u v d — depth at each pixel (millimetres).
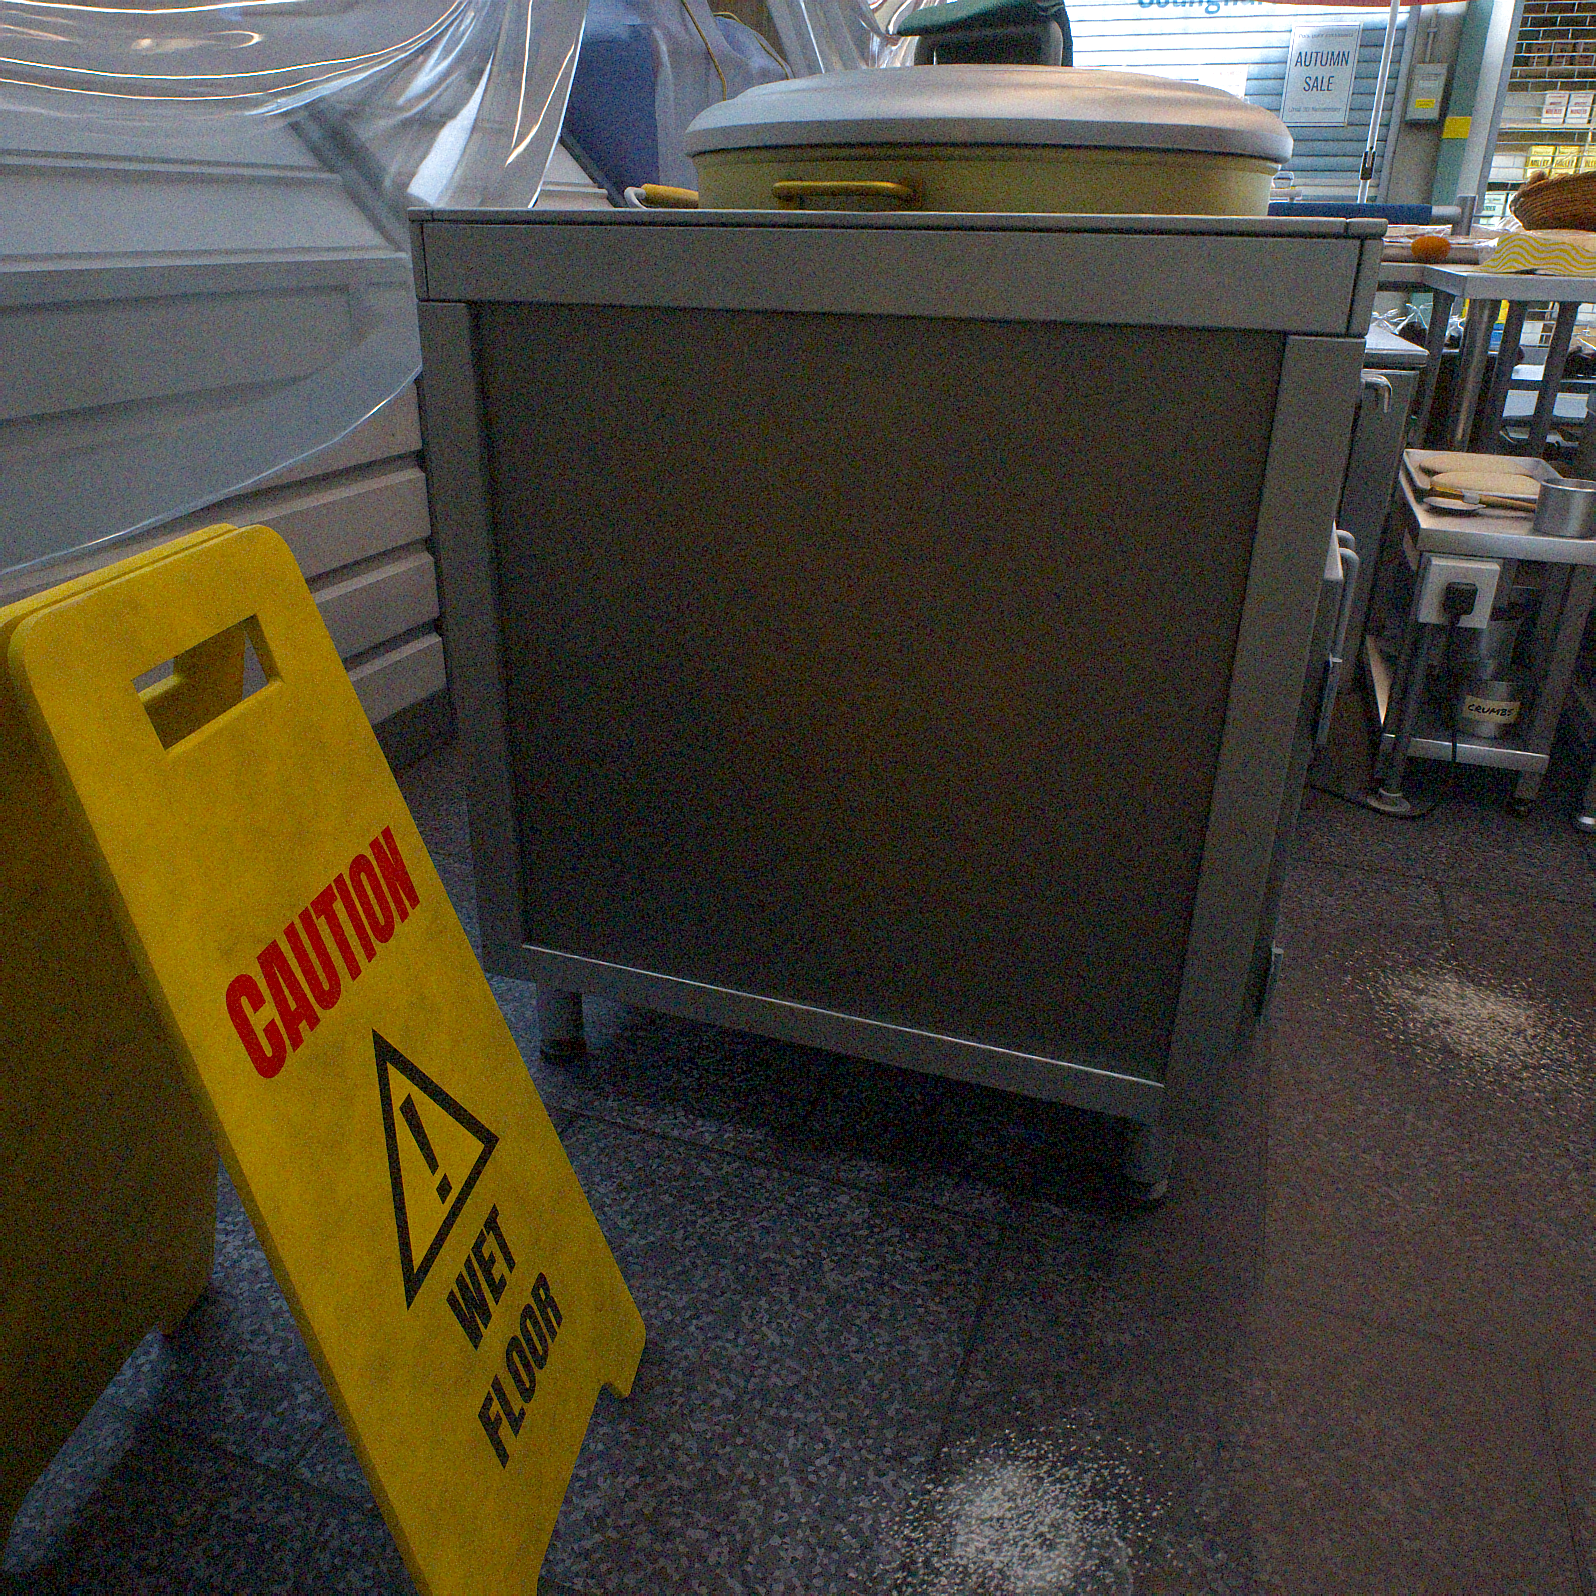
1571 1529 797
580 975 1138
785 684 965
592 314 904
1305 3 7640
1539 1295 976
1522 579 2260
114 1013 683
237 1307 950
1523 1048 1274
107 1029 680
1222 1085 954
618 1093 1193
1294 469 773
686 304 865
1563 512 1617
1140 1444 853
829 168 834
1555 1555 781
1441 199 7861
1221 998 926
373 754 708
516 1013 1311
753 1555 778
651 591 974
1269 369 767
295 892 618
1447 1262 1007
